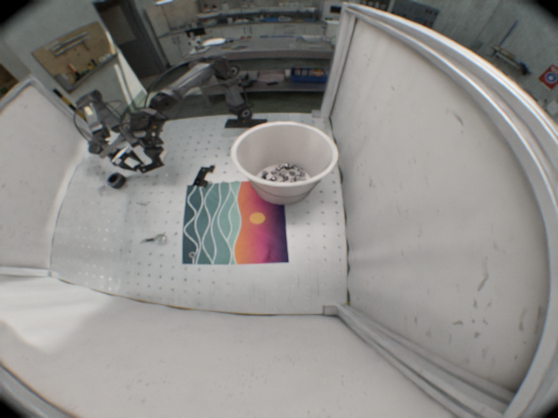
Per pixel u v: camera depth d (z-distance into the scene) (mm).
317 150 641
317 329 461
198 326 446
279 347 344
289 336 412
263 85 1929
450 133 212
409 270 327
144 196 777
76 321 277
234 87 610
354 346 332
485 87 101
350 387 172
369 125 494
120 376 140
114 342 248
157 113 498
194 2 1368
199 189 785
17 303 215
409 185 333
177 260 687
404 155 344
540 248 95
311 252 702
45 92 426
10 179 425
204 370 221
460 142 195
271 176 799
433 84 205
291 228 732
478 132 160
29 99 373
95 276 646
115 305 503
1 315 122
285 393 167
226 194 777
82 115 1316
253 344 361
